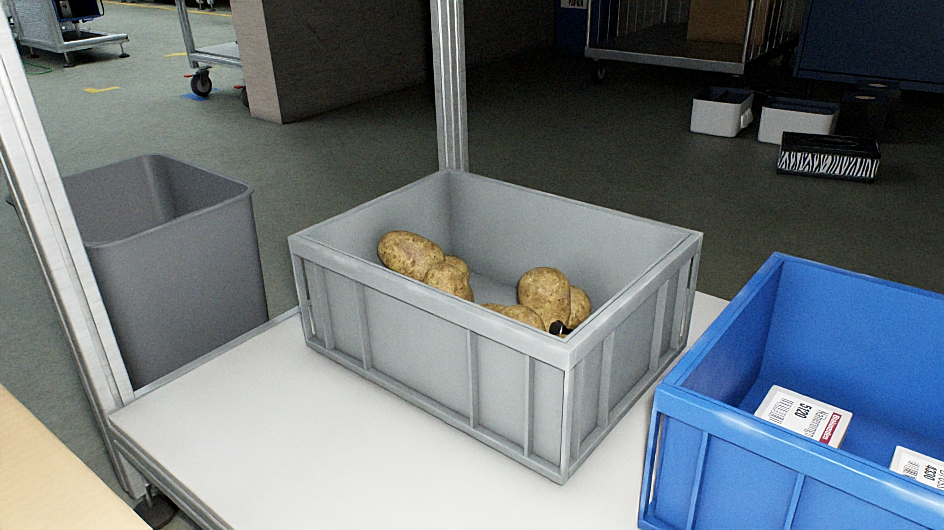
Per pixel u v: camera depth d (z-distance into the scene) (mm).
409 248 881
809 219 1669
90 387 775
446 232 1030
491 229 982
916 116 2410
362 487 675
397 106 2765
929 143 2146
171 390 824
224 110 2797
